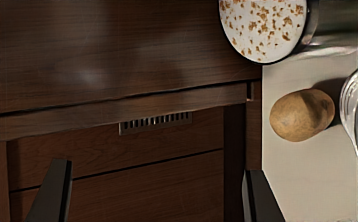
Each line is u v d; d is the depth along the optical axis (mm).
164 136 1814
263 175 303
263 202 290
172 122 1823
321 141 704
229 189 2014
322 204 710
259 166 2006
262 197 292
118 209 1747
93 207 1702
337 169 695
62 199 284
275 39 597
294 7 583
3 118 598
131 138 1752
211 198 1932
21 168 1575
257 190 295
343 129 686
